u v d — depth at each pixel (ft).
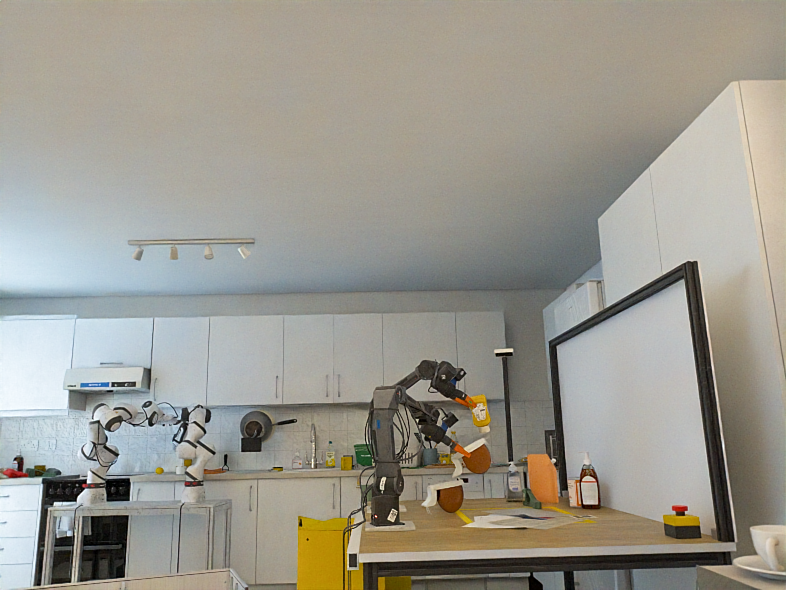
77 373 16.014
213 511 13.097
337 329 16.808
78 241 13.170
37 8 6.207
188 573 12.012
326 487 15.083
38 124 8.412
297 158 9.591
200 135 8.813
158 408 15.024
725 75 7.646
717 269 6.540
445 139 9.099
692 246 7.048
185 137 8.860
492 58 7.195
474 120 8.579
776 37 6.936
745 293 6.051
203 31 6.609
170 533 14.781
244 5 6.234
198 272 15.720
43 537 14.739
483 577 14.930
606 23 6.634
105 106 8.010
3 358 16.451
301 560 10.438
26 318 16.695
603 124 8.772
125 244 13.435
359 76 7.486
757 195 5.943
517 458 17.168
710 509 5.563
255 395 16.380
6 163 9.528
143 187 10.523
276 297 18.037
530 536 5.755
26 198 10.865
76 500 14.935
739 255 6.140
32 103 7.901
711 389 5.458
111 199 10.996
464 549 5.149
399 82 7.631
